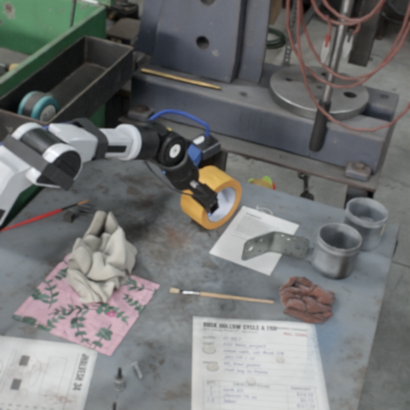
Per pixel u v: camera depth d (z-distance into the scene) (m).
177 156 1.238
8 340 1.177
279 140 1.685
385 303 2.638
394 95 1.773
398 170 3.381
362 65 1.626
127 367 1.156
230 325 1.252
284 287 1.317
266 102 1.681
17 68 1.366
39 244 1.374
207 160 2.152
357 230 1.428
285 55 4.131
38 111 1.315
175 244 1.413
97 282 1.274
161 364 1.168
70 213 1.434
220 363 1.180
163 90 1.719
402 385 2.334
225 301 1.299
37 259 1.340
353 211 1.487
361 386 1.172
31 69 1.405
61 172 1.016
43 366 1.141
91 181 1.556
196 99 1.701
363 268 1.410
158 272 1.343
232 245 1.425
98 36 1.654
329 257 1.349
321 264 1.370
